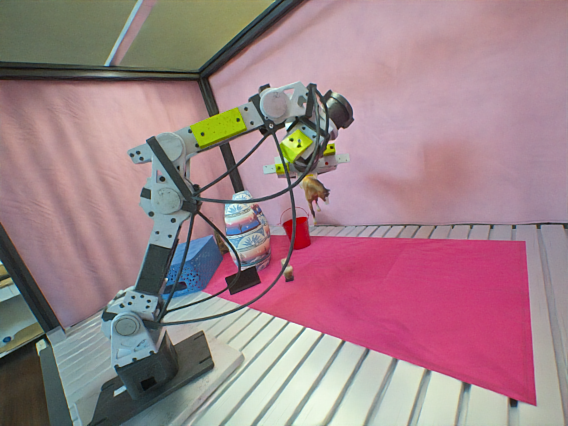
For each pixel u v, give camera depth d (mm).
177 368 484
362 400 363
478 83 646
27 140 826
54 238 859
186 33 2256
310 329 531
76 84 919
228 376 473
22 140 818
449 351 396
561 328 381
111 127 997
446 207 794
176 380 463
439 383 355
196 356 510
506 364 353
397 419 328
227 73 1177
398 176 862
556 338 381
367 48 781
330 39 833
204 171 1275
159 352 454
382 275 642
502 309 442
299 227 924
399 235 860
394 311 511
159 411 421
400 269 645
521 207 677
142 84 1083
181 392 446
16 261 760
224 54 1083
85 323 871
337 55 839
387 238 834
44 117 859
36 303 794
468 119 687
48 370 666
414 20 679
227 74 1179
